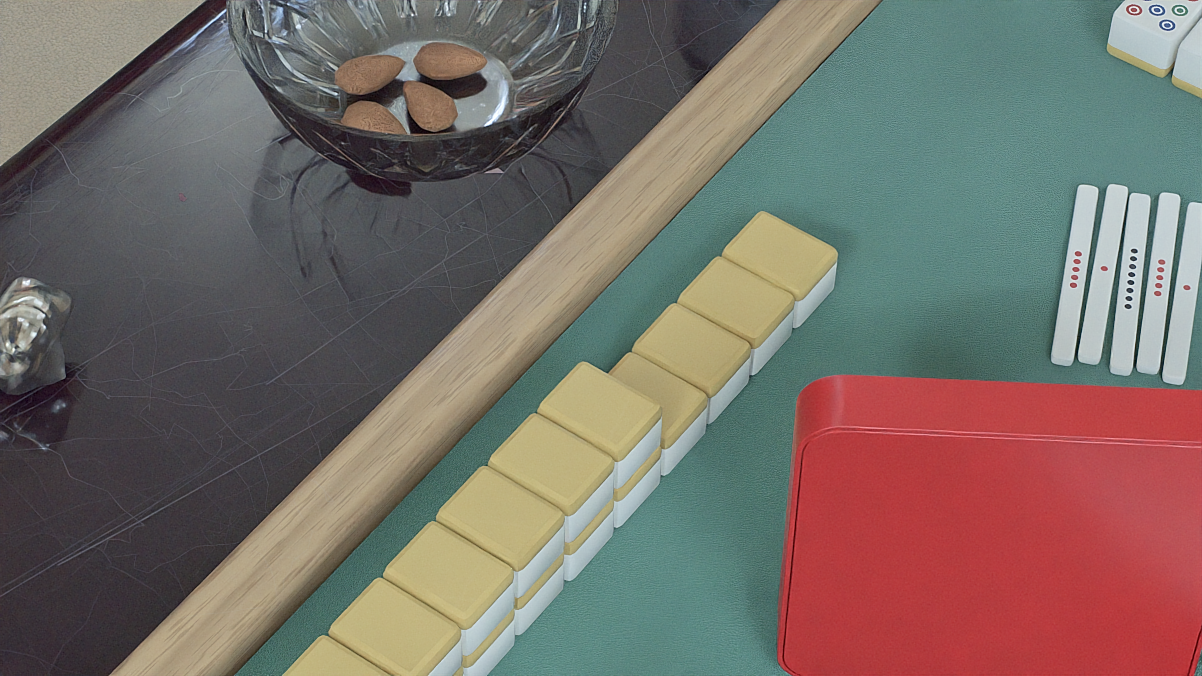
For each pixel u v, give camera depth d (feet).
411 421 2.500
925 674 2.357
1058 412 2.133
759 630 2.406
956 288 2.645
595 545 2.439
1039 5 2.882
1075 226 2.681
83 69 5.570
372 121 2.760
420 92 2.784
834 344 2.602
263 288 2.689
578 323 2.616
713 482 2.503
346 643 2.275
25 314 2.560
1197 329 2.616
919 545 2.227
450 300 2.681
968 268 2.661
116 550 2.499
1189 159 2.750
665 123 2.729
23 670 2.421
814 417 2.140
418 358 2.637
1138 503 2.174
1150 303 2.622
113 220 2.741
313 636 2.400
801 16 2.821
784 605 2.295
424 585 2.305
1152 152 2.755
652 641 2.399
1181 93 2.805
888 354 2.595
